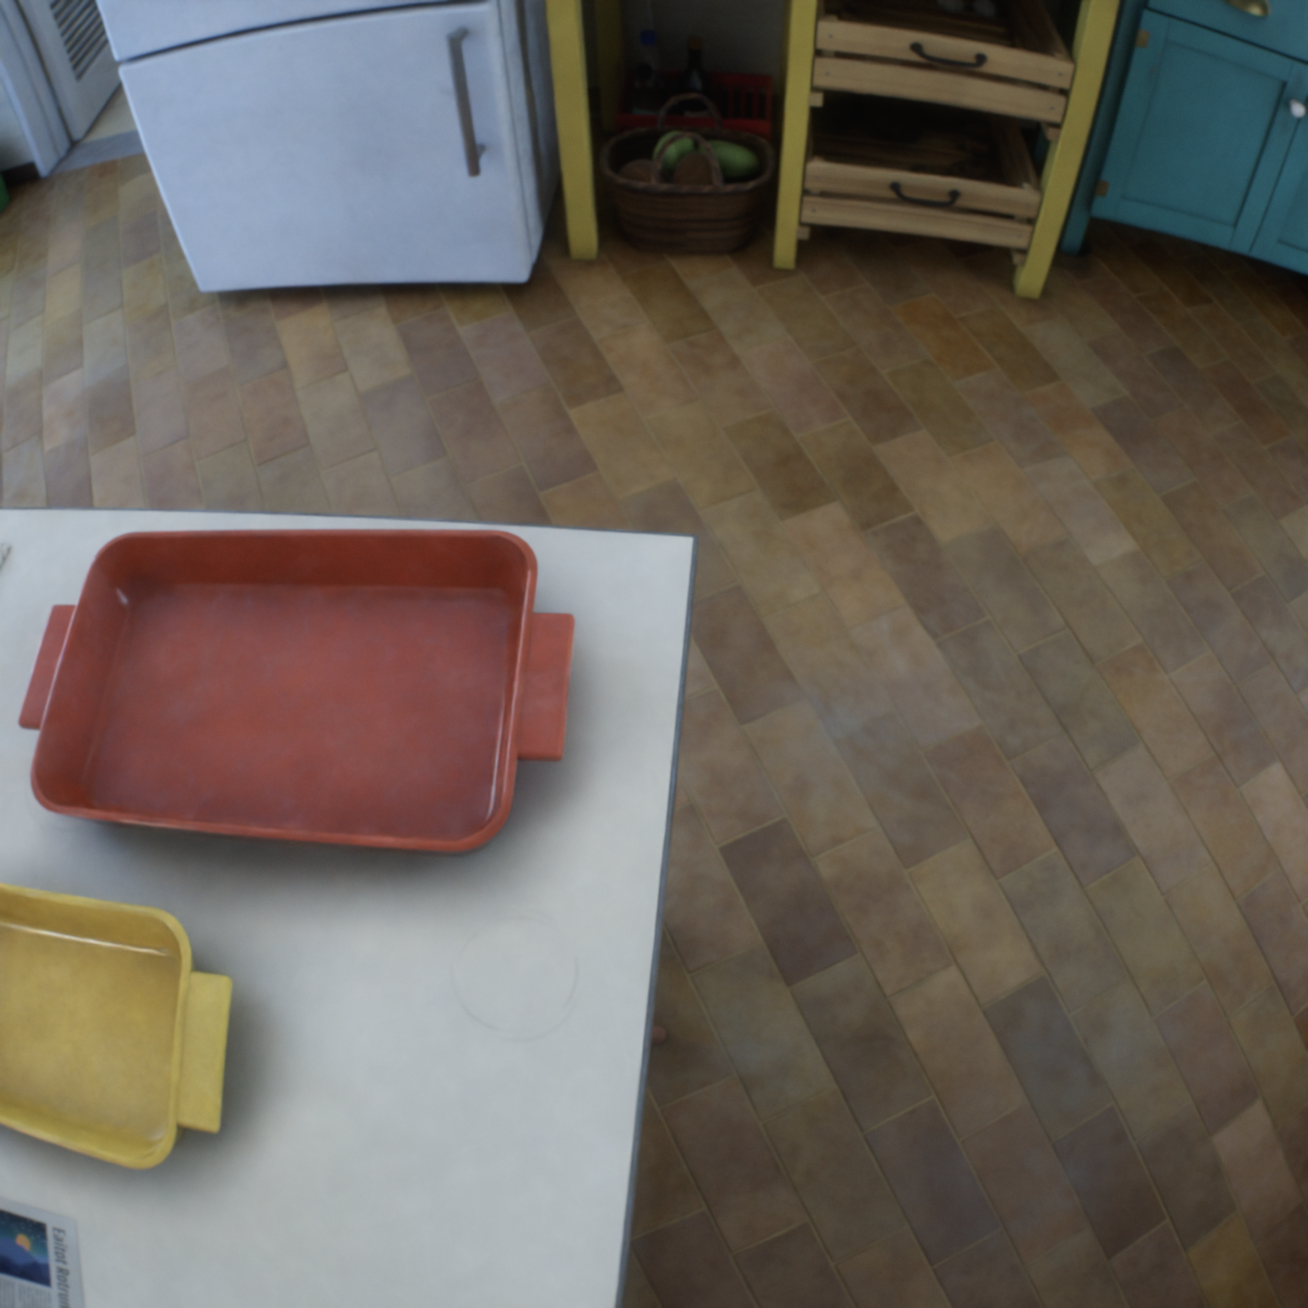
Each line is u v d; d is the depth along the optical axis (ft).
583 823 1.931
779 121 6.839
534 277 6.273
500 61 4.639
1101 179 5.580
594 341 5.987
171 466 5.658
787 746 4.762
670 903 4.431
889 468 5.502
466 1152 1.647
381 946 1.824
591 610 2.145
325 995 1.779
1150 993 4.140
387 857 1.904
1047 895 4.386
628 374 5.849
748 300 6.129
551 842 1.915
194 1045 1.594
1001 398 5.740
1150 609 5.063
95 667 2.012
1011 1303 3.511
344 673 2.063
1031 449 5.560
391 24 4.357
